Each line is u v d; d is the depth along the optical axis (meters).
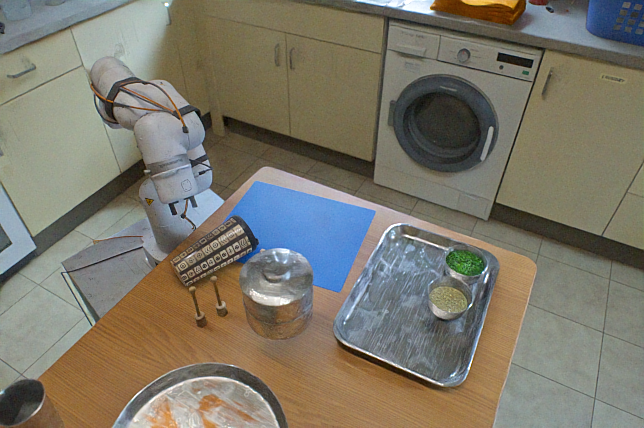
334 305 0.947
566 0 1.855
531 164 1.898
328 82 2.151
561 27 1.637
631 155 1.681
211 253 0.960
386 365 0.848
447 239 1.057
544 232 2.131
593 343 1.730
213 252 0.961
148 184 1.026
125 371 0.837
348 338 0.889
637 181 1.725
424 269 1.016
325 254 1.047
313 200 1.183
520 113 1.809
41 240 2.033
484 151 1.886
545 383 1.613
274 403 0.780
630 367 1.656
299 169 2.516
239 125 2.712
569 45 1.549
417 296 0.962
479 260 0.991
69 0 1.840
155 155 0.820
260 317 0.782
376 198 2.341
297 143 2.569
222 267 0.999
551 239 2.132
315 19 1.987
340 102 2.186
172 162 0.828
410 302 0.951
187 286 0.981
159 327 0.906
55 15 1.716
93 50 1.883
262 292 0.762
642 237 1.847
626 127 1.632
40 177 1.863
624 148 1.678
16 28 1.625
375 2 1.810
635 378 1.624
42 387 0.697
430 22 1.734
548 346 1.722
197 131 0.859
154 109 0.843
